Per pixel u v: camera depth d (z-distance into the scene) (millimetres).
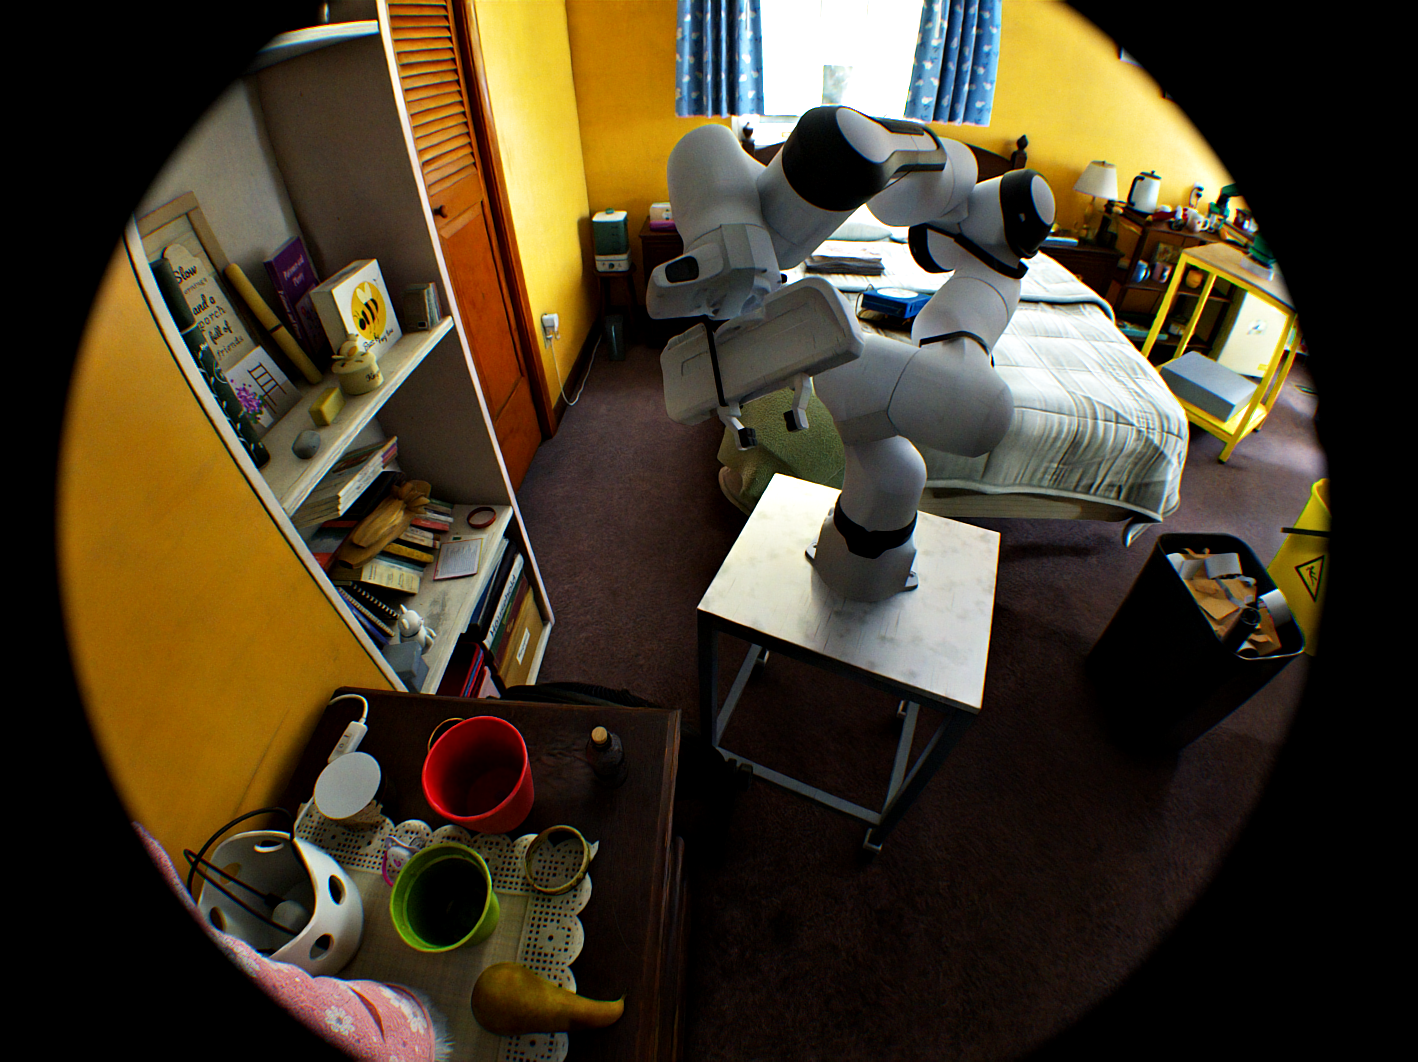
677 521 2062
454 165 1556
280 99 769
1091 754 1355
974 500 1700
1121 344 1769
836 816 1288
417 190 882
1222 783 1245
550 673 1601
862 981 1031
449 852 487
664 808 592
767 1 2241
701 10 2241
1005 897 1127
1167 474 1519
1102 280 2651
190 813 477
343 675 751
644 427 2532
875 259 2142
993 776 1335
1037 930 1068
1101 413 1481
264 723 598
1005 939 1063
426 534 1221
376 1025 339
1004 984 996
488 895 451
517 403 2150
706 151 501
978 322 678
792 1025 980
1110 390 1547
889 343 669
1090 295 1959
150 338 440
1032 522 2007
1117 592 1748
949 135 2614
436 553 1259
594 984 466
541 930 499
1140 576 1302
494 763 611
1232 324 2618
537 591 1606
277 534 626
